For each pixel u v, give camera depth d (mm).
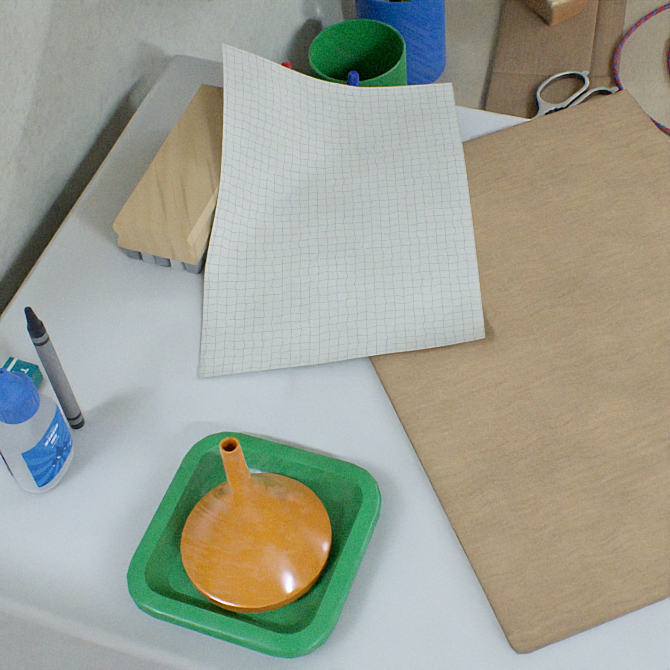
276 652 568
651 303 678
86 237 751
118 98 846
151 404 673
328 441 649
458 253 711
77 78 793
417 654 575
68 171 808
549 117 770
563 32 1181
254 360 683
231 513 574
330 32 1072
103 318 712
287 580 585
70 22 772
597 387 649
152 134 799
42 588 613
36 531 632
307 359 676
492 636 577
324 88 794
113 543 624
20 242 774
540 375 656
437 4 1101
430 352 672
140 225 708
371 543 611
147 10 856
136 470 649
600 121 764
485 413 645
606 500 609
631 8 1192
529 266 701
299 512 593
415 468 634
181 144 744
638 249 701
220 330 698
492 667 568
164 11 878
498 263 704
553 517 606
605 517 604
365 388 667
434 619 585
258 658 581
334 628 587
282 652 568
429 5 1092
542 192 733
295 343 687
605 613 574
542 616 576
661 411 637
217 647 586
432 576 598
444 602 589
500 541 601
